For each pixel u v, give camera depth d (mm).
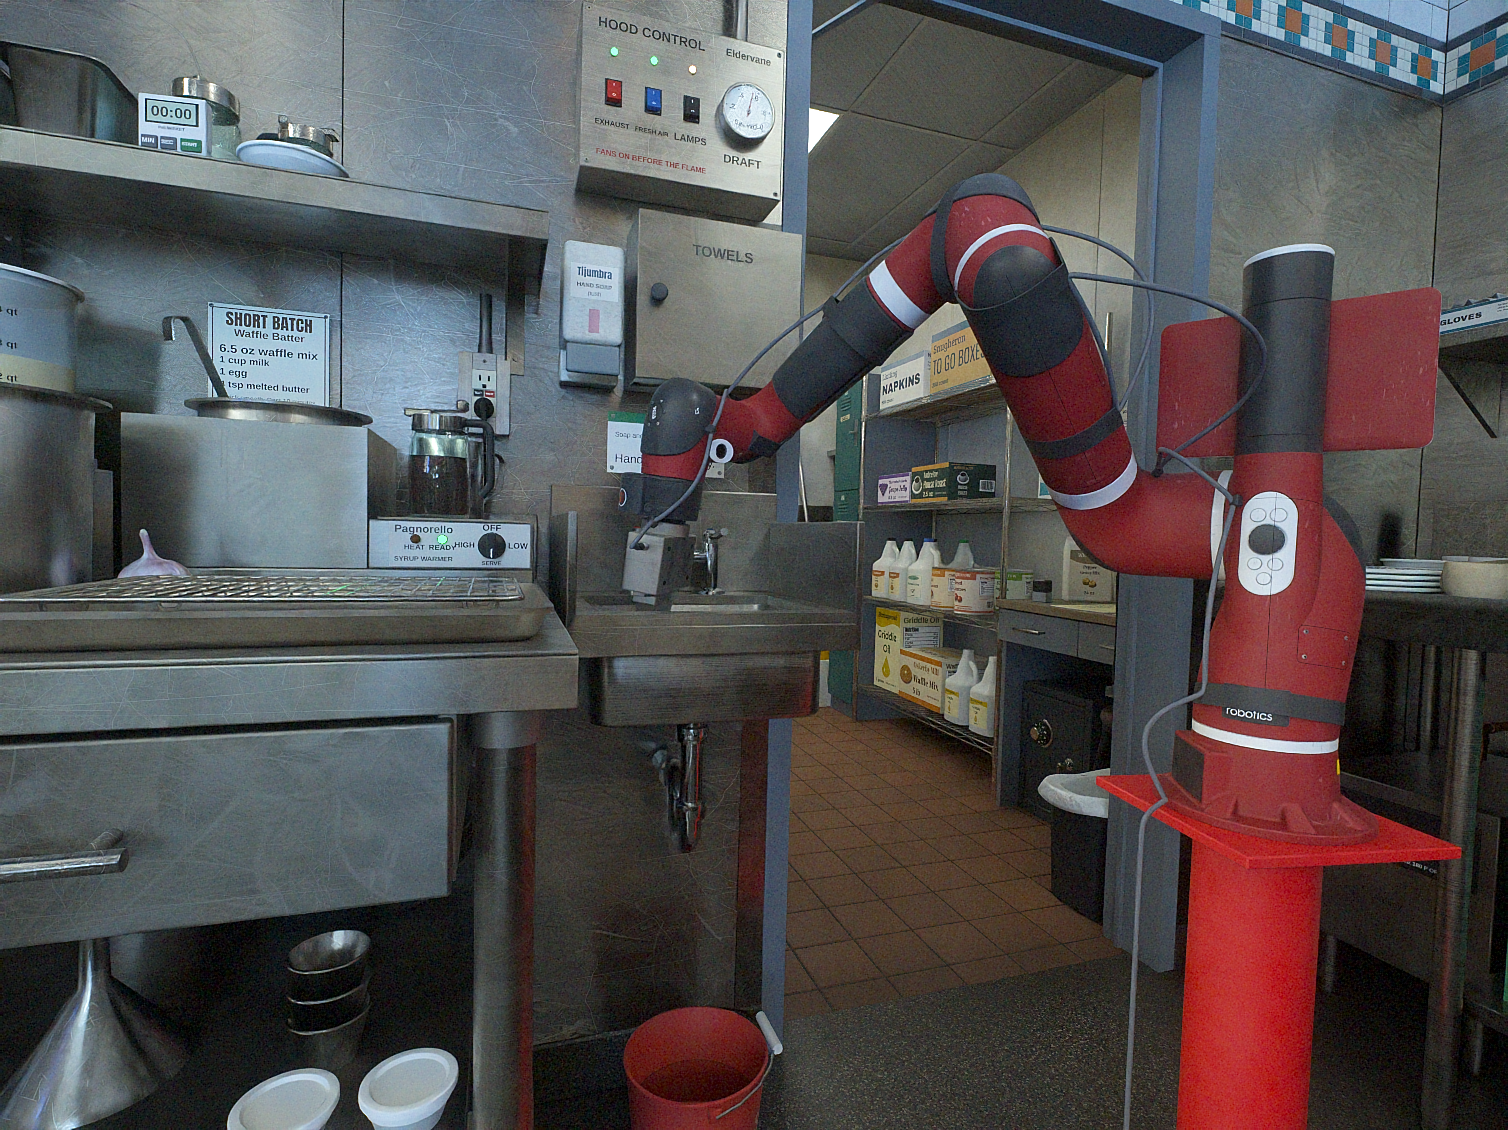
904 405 3569
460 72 1134
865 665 3911
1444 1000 1194
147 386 1028
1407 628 1232
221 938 783
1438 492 1847
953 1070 1350
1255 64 1643
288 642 470
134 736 424
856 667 3844
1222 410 866
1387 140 1788
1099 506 906
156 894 428
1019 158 3387
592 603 1133
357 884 461
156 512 761
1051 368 766
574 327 1114
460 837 545
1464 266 1801
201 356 798
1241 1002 797
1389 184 1798
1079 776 2077
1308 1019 793
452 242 1046
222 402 810
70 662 408
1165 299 1677
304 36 1067
